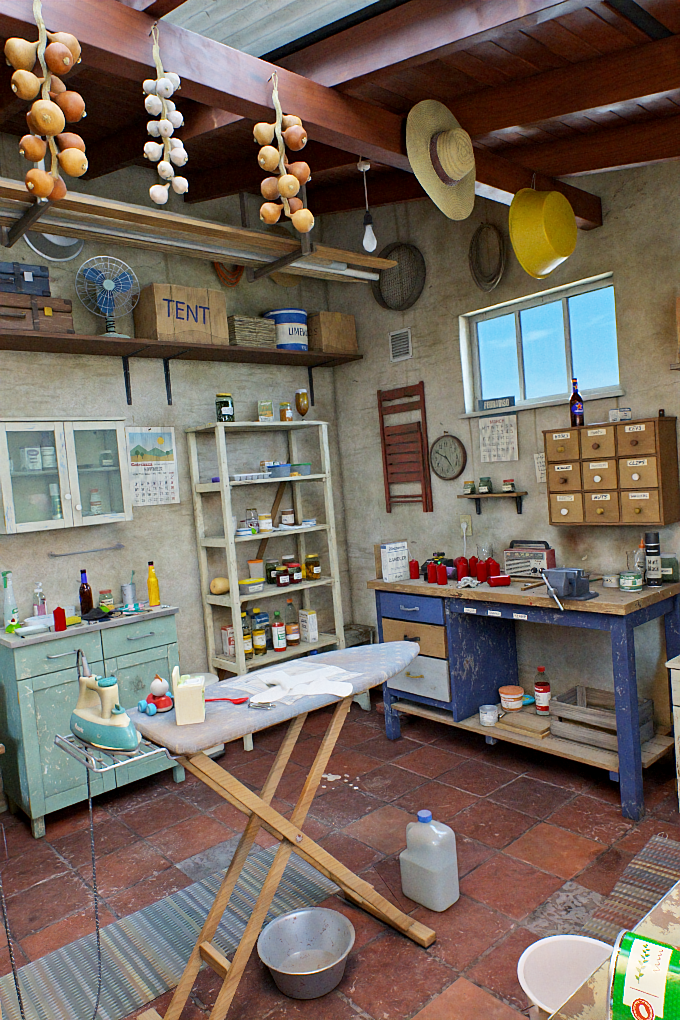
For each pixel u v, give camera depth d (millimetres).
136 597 3617
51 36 1502
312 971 1893
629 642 2695
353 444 4586
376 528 4497
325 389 4627
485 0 1661
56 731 3016
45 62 1465
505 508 3721
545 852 2561
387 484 4330
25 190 2475
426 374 4050
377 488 4454
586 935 2095
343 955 1946
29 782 2932
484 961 2027
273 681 1936
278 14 2122
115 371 3666
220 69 1831
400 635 3598
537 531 3585
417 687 3541
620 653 2704
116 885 2576
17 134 3339
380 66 1932
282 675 2053
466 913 2250
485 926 2180
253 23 2190
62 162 1483
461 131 2299
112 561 3640
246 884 2507
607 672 3364
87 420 3321
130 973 2092
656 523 2933
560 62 2137
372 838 2758
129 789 3398
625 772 2736
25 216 2660
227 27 2219
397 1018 1842
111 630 3178
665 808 2801
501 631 3631
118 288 3428
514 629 3708
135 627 3255
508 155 3030
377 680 1983
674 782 3012
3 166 3313
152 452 3792
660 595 2837
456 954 2065
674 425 2993
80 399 3541
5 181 2440
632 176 3045
